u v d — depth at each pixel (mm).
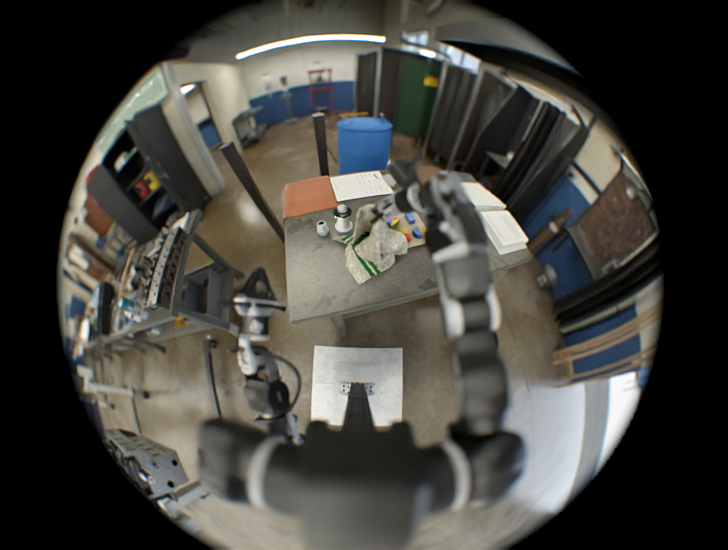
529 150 837
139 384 782
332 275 574
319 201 727
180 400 893
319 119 625
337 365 776
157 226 1426
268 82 2464
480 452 93
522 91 557
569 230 816
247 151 2850
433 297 1441
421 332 1316
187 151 1226
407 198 297
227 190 2145
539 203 1373
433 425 997
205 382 1037
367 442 138
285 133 3196
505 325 1325
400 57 1034
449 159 2003
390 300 556
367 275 569
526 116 856
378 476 78
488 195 783
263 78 2259
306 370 1179
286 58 1877
